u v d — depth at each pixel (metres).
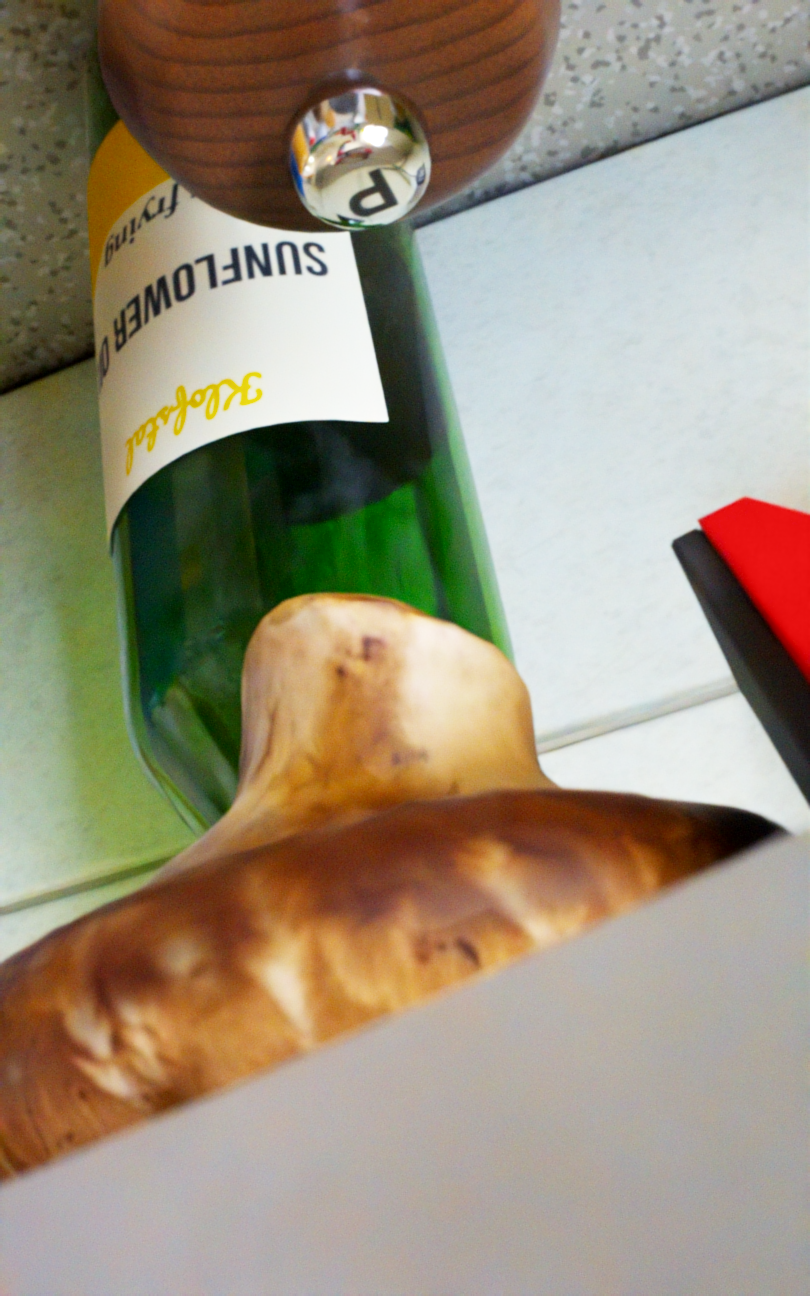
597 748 0.306
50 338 0.405
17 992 0.070
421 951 0.064
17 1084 0.068
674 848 0.069
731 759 0.295
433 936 0.065
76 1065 0.066
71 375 0.408
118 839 0.337
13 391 0.414
